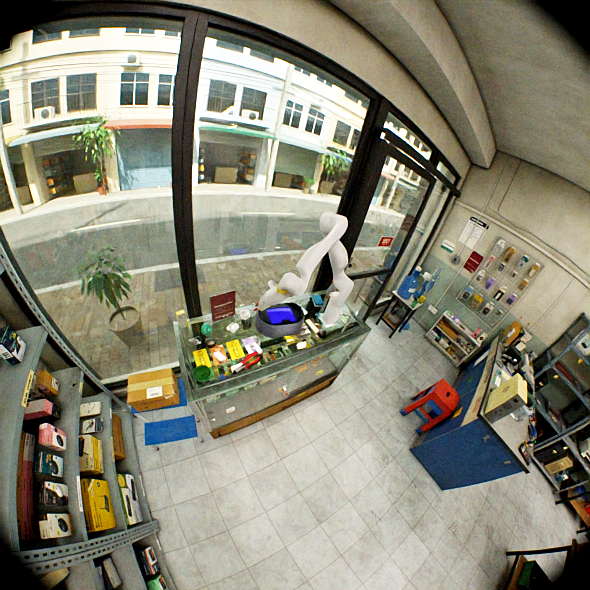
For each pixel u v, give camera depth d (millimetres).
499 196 1638
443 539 742
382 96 826
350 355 1498
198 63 426
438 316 2778
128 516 524
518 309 1696
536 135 740
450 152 1459
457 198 2135
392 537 821
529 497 812
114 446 814
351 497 1088
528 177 1252
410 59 600
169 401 993
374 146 1027
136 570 283
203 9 267
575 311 1051
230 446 1272
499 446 755
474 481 862
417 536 803
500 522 716
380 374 2134
